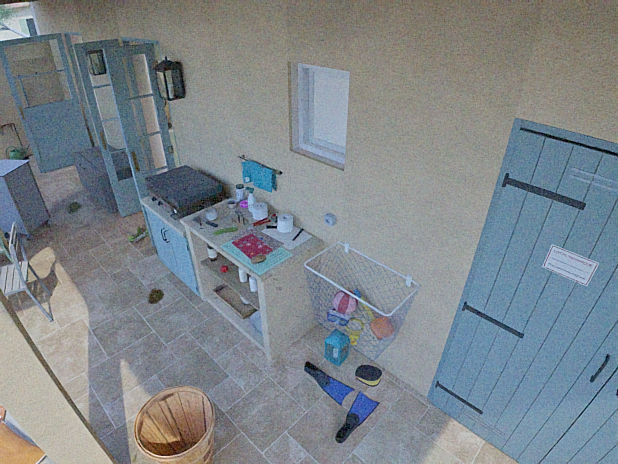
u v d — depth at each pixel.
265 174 2.775
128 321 3.149
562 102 1.334
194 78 3.060
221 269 2.994
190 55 2.967
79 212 4.702
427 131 1.788
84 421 1.661
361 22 1.790
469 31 1.464
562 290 1.589
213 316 3.235
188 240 3.044
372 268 2.459
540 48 1.311
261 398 2.578
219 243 2.644
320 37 2.000
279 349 2.874
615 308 1.449
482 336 2.006
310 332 3.107
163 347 2.929
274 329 2.708
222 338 3.030
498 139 1.564
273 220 2.898
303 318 2.962
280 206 2.917
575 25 1.202
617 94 1.197
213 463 2.181
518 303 1.772
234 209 3.055
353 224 2.418
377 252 2.366
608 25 1.133
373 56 1.824
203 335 3.050
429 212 1.969
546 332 1.721
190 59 2.990
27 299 3.317
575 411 1.760
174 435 2.184
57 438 1.485
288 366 2.815
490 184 1.670
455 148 1.721
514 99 1.452
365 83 1.923
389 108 1.884
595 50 1.191
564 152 1.375
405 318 2.427
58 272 3.669
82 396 2.515
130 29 3.550
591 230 1.411
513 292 1.769
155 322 3.153
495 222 1.697
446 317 2.174
